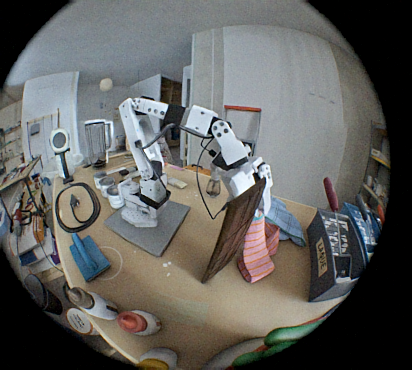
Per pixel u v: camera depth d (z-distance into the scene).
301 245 0.168
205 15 0.725
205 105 1.506
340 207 0.679
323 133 0.755
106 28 0.673
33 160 0.672
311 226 0.193
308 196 1.005
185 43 1.477
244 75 1.100
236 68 1.116
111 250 0.182
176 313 0.093
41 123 1.242
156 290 0.128
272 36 0.662
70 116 1.872
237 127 1.360
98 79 2.513
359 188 0.429
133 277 0.142
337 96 0.473
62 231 0.174
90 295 0.056
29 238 0.224
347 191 0.598
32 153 1.174
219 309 0.098
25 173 0.390
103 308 0.053
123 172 0.501
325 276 0.053
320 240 0.128
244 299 0.107
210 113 0.143
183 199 0.374
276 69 0.856
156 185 0.218
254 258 0.167
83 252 0.120
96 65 1.669
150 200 0.225
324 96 0.608
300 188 1.063
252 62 0.980
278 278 0.125
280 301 0.080
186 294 0.126
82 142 3.199
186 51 1.773
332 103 0.561
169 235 0.234
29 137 1.021
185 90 2.761
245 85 1.140
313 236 0.164
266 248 0.177
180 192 0.410
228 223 0.088
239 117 1.310
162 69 2.697
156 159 0.242
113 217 0.259
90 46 0.922
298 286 0.089
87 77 2.097
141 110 0.170
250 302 0.099
